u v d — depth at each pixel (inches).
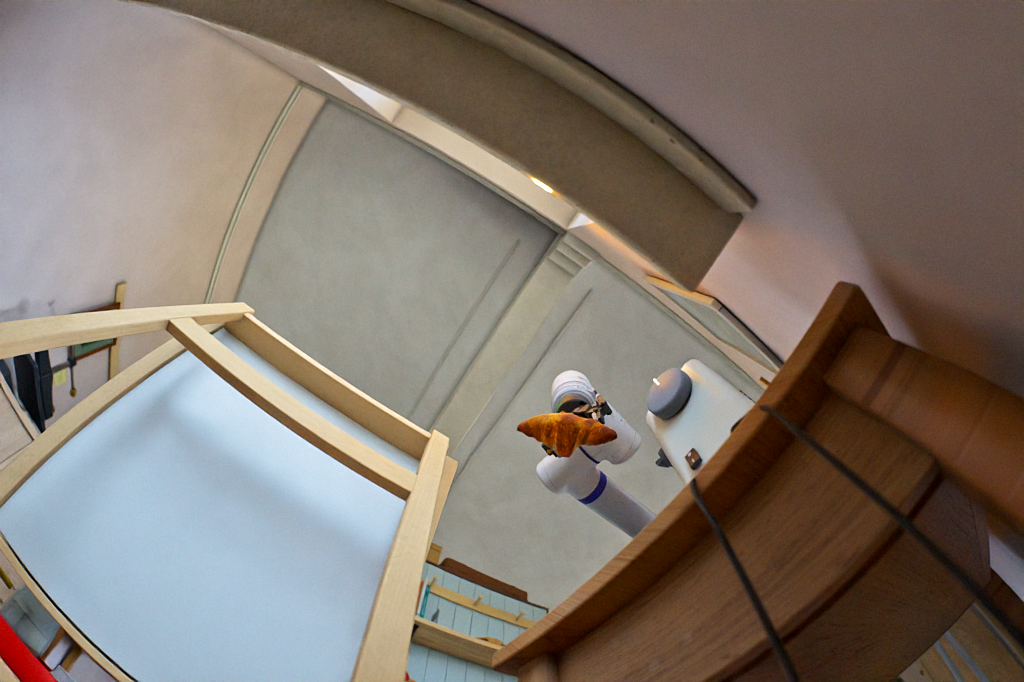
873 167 5.16
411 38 10.12
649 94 9.15
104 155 25.12
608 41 7.60
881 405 6.84
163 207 43.74
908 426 5.86
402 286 87.27
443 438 26.33
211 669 8.47
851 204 6.86
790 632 7.11
